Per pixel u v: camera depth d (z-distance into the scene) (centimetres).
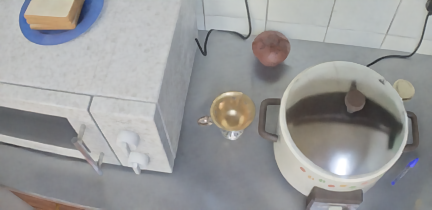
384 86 78.7
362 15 97.6
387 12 95.4
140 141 74.7
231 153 91.6
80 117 69.7
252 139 93.4
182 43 85.2
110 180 87.8
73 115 69.5
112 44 74.0
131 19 77.0
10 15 78.2
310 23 102.7
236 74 102.6
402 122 75.7
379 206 84.4
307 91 77.9
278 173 89.1
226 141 93.2
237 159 90.9
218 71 103.0
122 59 72.2
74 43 74.1
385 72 102.9
